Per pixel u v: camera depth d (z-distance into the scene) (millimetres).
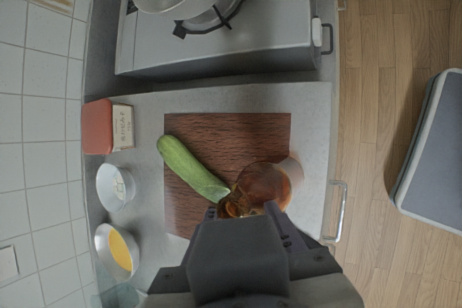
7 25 344
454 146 630
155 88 698
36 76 405
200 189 371
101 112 437
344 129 1005
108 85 558
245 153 373
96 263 545
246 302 57
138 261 481
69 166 494
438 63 788
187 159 390
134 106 498
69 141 491
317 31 360
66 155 486
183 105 431
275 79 520
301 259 92
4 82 352
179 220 450
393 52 873
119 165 536
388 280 926
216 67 477
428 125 669
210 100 402
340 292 67
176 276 93
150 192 489
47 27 409
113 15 539
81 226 524
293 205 344
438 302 822
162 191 471
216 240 79
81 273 517
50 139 448
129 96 504
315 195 328
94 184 542
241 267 64
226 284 64
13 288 374
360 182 983
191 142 423
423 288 850
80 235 521
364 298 980
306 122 328
